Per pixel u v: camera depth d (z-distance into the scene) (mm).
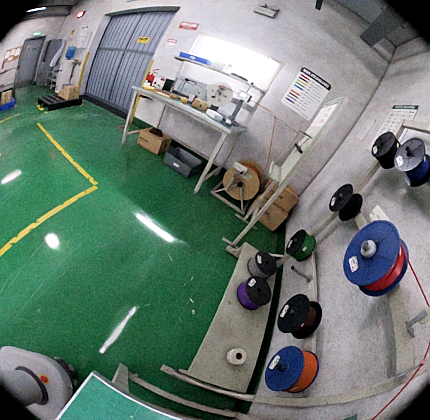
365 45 712
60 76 2063
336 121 1510
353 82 1140
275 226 2003
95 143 1709
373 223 442
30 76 1945
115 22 1599
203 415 473
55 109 1825
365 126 1150
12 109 1183
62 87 2276
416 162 297
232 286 1005
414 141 309
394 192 590
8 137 913
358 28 579
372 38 503
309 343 513
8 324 260
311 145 924
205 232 1550
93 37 1661
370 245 392
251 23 1177
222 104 1648
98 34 1687
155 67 1894
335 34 845
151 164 1915
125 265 997
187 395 561
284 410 349
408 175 378
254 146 2084
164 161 2014
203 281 1188
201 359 613
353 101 1275
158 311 892
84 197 1164
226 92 1561
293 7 807
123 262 1003
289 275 1276
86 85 2684
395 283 295
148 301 908
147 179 1694
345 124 1473
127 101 2628
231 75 1456
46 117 1573
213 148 2301
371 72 919
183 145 2345
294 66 1363
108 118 2333
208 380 537
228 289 978
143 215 1356
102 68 2347
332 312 633
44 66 1926
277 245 1884
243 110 1893
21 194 792
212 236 1554
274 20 1052
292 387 325
